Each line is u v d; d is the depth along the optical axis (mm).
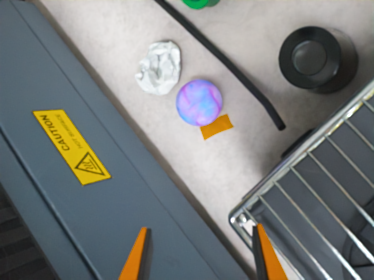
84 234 243
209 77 330
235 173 327
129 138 345
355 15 267
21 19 371
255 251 150
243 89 316
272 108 278
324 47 242
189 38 336
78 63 380
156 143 365
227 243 337
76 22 402
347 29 271
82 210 256
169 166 360
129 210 283
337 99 279
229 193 332
